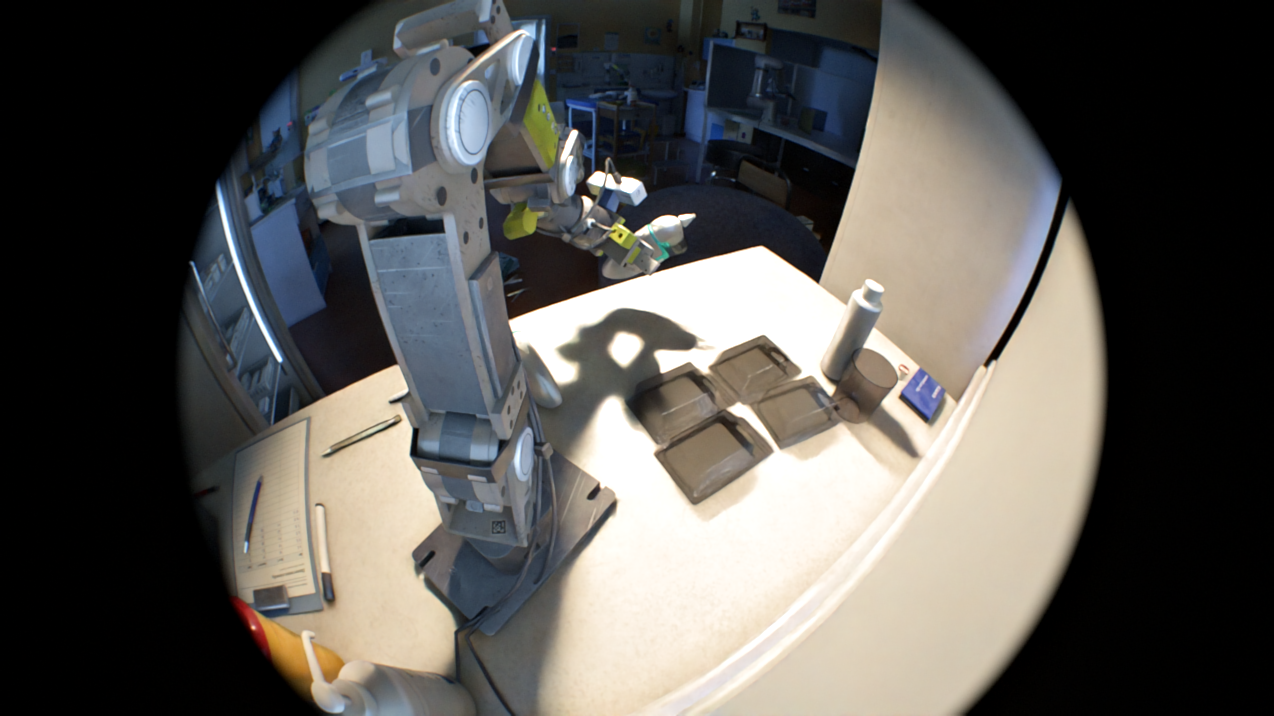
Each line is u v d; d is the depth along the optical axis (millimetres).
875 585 197
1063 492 52
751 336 624
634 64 4291
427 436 243
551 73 3855
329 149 94
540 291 2134
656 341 600
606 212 490
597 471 442
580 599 339
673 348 591
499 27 130
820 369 582
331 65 1936
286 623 225
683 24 3941
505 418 239
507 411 242
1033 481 83
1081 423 59
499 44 131
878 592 177
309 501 356
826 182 3626
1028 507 75
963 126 350
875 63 2621
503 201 347
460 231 162
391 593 308
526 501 312
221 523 267
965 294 507
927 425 513
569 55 3753
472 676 265
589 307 649
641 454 462
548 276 2243
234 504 300
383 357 1716
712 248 1694
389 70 89
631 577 359
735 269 769
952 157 409
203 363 437
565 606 332
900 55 364
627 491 427
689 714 178
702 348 596
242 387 609
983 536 101
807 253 1335
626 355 575
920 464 362
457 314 191
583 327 613
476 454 242
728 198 1533
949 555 124
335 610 271
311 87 1957
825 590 267
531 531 315
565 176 331
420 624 292
